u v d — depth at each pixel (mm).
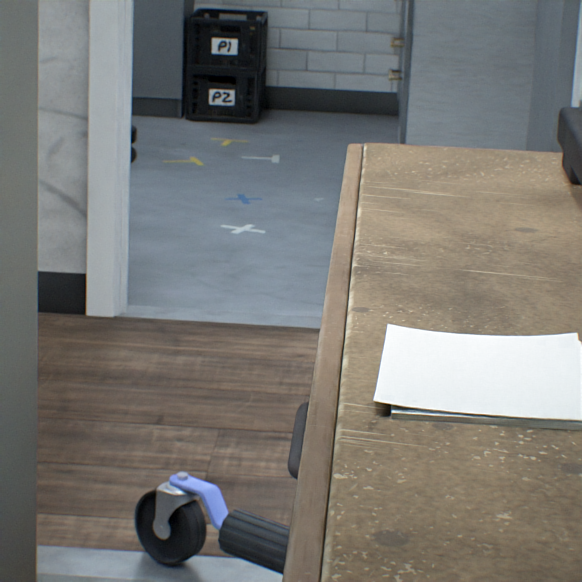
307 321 3931
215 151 5965
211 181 5451
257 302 4068
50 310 3901
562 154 1216
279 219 4956
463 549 528
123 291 3914
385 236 940
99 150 3786
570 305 815
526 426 642
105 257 3852
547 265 891
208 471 2980
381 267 871
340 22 6824
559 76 3801
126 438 3122
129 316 3904
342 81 6887
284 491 2905
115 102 3755
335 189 5415
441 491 574
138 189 5279
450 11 4879
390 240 931
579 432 639
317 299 4118
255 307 4024
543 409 648
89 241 3844
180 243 4614
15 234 587
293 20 6833
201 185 5382
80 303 3893
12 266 584
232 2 6828
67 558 2601
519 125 4955
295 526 544
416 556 521
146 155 5834
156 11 6472
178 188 5321
